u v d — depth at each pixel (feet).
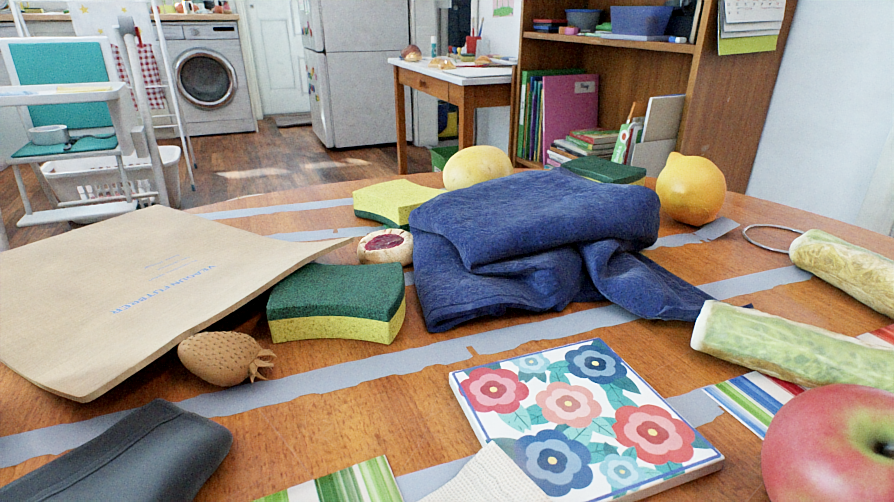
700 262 1.451
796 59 3.959
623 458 0.778
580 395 0.905
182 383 0.970
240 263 1.363
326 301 1.074
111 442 0.813
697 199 1.589
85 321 1.131
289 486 0.763
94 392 0.833
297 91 16.010
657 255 1.490
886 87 3.451
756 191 4.470
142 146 6.022
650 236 1.322
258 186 9.612
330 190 2.001
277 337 1.080
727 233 1.641
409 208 1.561
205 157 11.443
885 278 1.180
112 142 5.966
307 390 0.954
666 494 0.755
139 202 8.058
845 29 3.614
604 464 0.768
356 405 0.920
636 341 1.103
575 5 5.876
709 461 0.774
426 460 0.809
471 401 0.889
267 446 0.832
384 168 10.742
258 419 0.887
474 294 1.156
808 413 0.642
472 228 1.246
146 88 8.832
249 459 0.808
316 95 11.722
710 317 1.023
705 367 1.024
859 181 3.707
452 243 1.327
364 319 1.070
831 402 0.638
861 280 1.224
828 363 0.909
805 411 0.648
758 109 4.168
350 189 2.014
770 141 4.271
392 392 0.952
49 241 1.520
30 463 0.798
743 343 0.978
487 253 1.201
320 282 1.148
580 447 0.797
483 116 9.022
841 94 3.713
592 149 5.301
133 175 7.808
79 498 0.710
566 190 1.361
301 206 1.837
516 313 1.201
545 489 0.727
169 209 1.765
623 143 4.282
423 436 0.854
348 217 1.745
